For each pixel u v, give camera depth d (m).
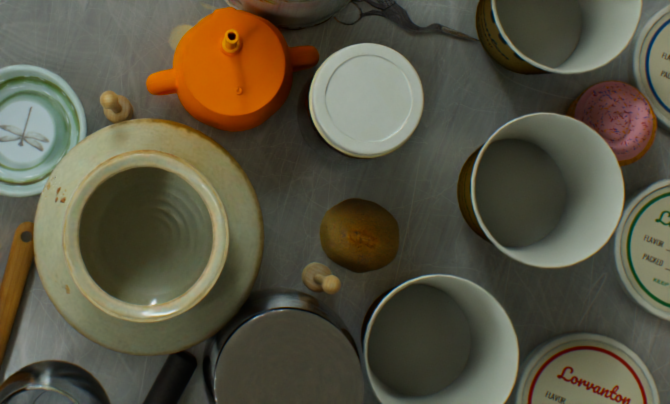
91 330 0.819
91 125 0.911
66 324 0.893
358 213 0.871
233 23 0.841
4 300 0.884
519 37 0.911
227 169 0.831
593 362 0.874
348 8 0.920
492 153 0.901
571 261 0.798
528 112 0.909
